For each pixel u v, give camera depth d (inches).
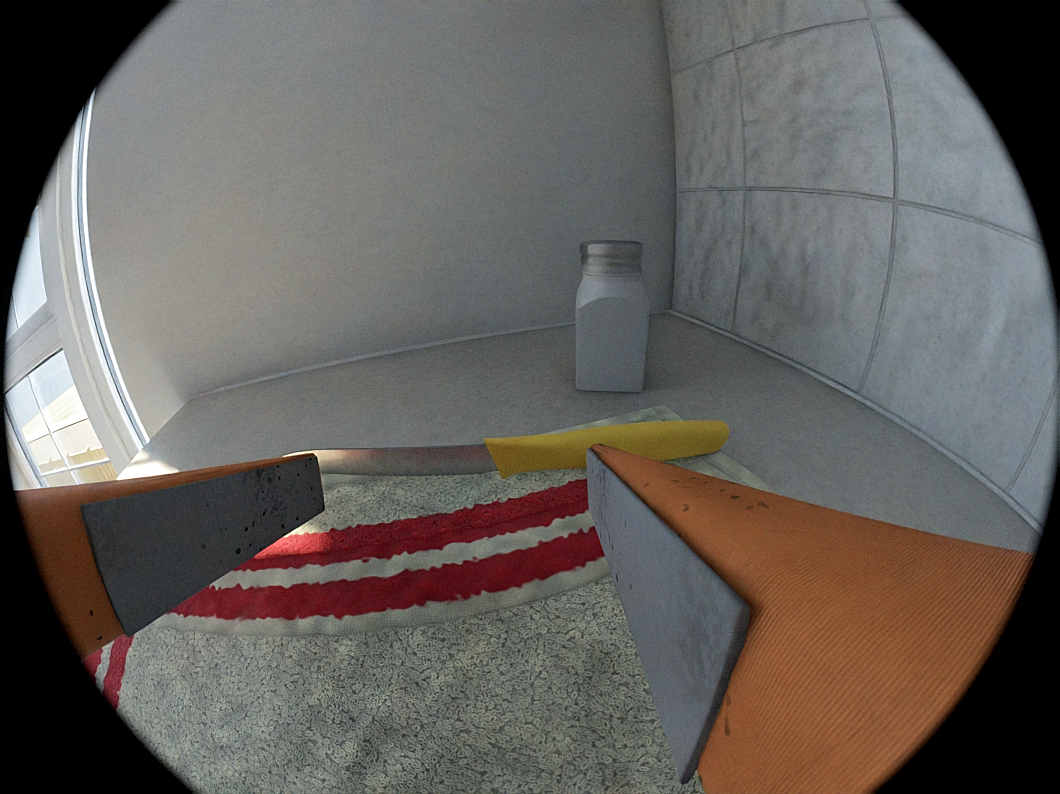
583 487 5.42
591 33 8.99
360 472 5.44
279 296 10.15
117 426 14.56
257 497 2.71
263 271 9.54
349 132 8.59
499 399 8.65
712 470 5.46
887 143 4.11
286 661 2.52
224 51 4.74
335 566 3.97
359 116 8.44
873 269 6.06
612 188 12.46
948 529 2.78
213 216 7.85
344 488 5.49
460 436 7.23
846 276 7.01
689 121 10.81
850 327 7.28
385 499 5.28
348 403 8.86
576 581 3.85
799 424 6.63
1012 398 2.32
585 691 2.56
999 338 2.61
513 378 9.74
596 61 9.69
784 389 8.20
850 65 3.73
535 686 2.64
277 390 10.00
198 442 7.00
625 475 2.32
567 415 7.79
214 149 6.72
